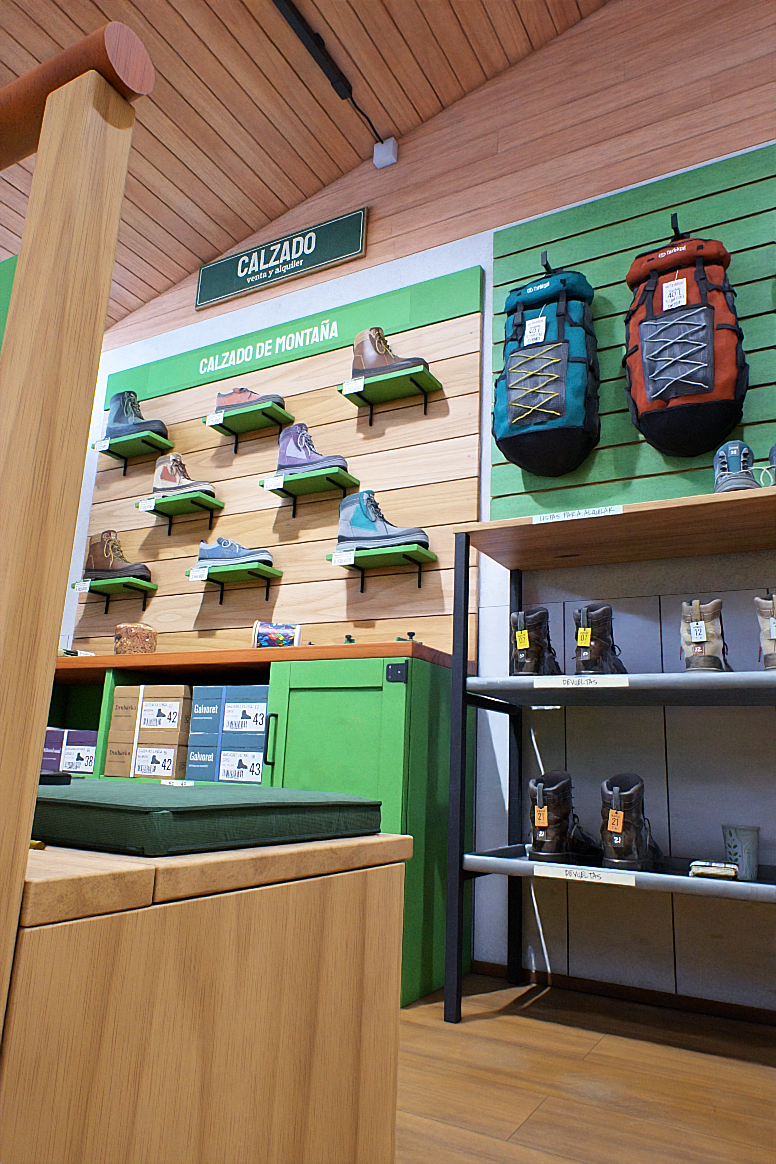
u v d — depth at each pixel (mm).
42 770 665
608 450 2120
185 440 2960
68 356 426
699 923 1772
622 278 2218
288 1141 530
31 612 393
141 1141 423
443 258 2579
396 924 679
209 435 2902
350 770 1838
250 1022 506
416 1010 1657
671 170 2243
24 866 379
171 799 515
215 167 2769
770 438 1920
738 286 2060
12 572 387
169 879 455
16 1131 361
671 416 1906
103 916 413
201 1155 460
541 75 2554
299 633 2252
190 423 2968
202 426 2932
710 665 1555
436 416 2420
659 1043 1516
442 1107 1187
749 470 1748
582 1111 1194
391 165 2793
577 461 2101
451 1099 1217
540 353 2074
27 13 2203
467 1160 1029
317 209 2928
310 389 2706
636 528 1749
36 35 2259
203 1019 470
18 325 434
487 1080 1298
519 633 1764
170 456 2833
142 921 435
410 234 2673
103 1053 406
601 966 1851
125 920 425
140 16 2265
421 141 2748
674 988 1767
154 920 443
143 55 485
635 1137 1115
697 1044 1519
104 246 455
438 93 2668
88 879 407
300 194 2945
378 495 2459
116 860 468
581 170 2393
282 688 1982
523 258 2399
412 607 2305
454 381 2417
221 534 2755
